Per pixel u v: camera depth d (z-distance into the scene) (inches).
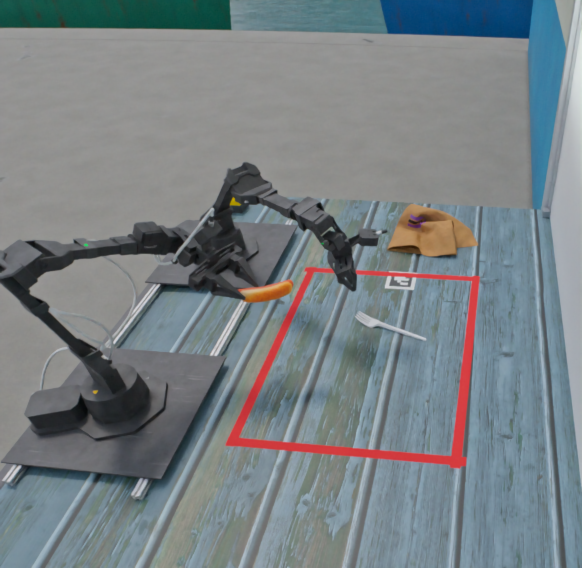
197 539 42.15
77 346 44.05
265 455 48.00
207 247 47.19
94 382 48.64
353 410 51.82
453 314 62.32
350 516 43.66
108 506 44.20
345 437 49.47
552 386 54.11
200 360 55.32
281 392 53.50
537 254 71.39
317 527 42.95
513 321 61.42
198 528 42.83
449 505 44.40
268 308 63.12
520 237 74.45
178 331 60.16
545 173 122.66
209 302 63.96
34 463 46.02
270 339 59.19
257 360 56.80
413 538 42.28
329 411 51.73
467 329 60.40
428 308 63.12
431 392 53.52
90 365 45.09
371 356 57.25
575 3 60.56
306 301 64.08
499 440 49.23
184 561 40.83
